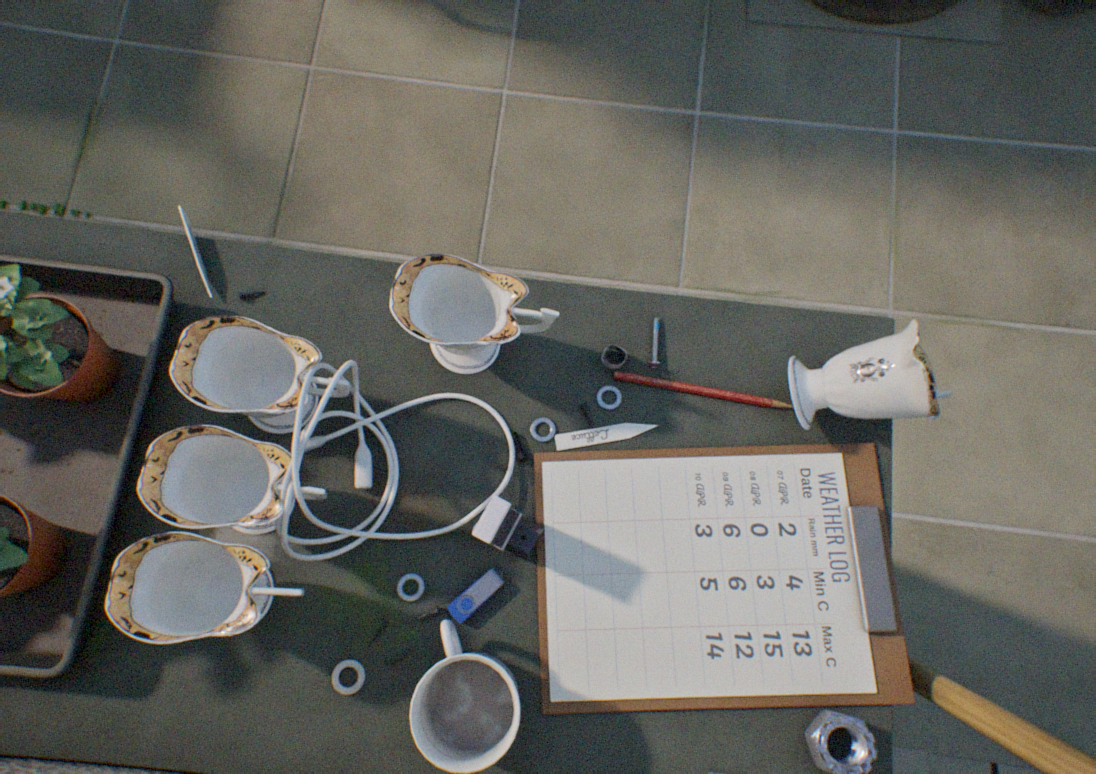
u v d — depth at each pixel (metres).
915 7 1.927
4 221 0.804
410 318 0.677
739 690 0.694
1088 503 1.673
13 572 0.647
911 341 0.658
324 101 1.895
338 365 0.771
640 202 1.839
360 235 1.809
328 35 1.941
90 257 0.796
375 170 1.851
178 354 0.665
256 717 0.690
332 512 0.735
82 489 0.734
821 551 0.725
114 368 0.747
